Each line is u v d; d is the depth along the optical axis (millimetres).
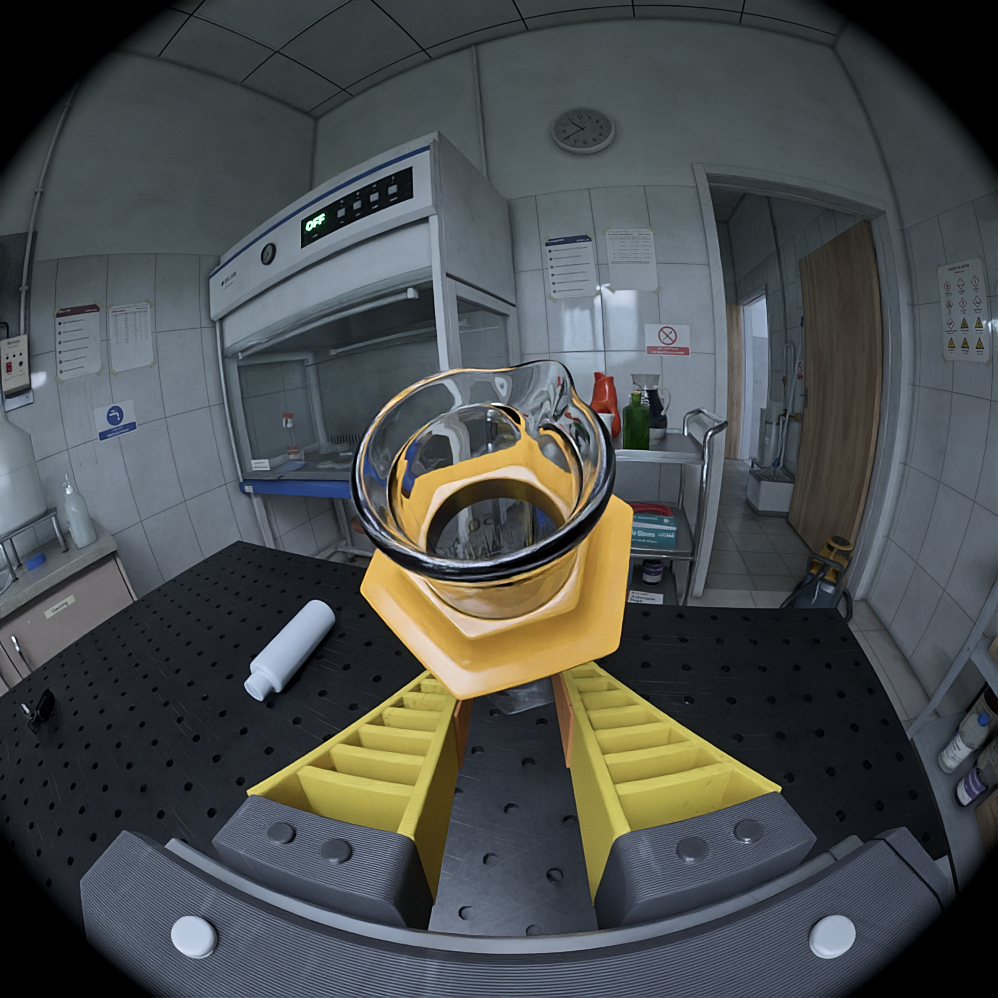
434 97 1096
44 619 352
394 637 455
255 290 1068
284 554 711
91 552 503
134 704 268
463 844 197
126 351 848
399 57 887
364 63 872
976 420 491
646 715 69
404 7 494
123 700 266
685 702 320
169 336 1033
